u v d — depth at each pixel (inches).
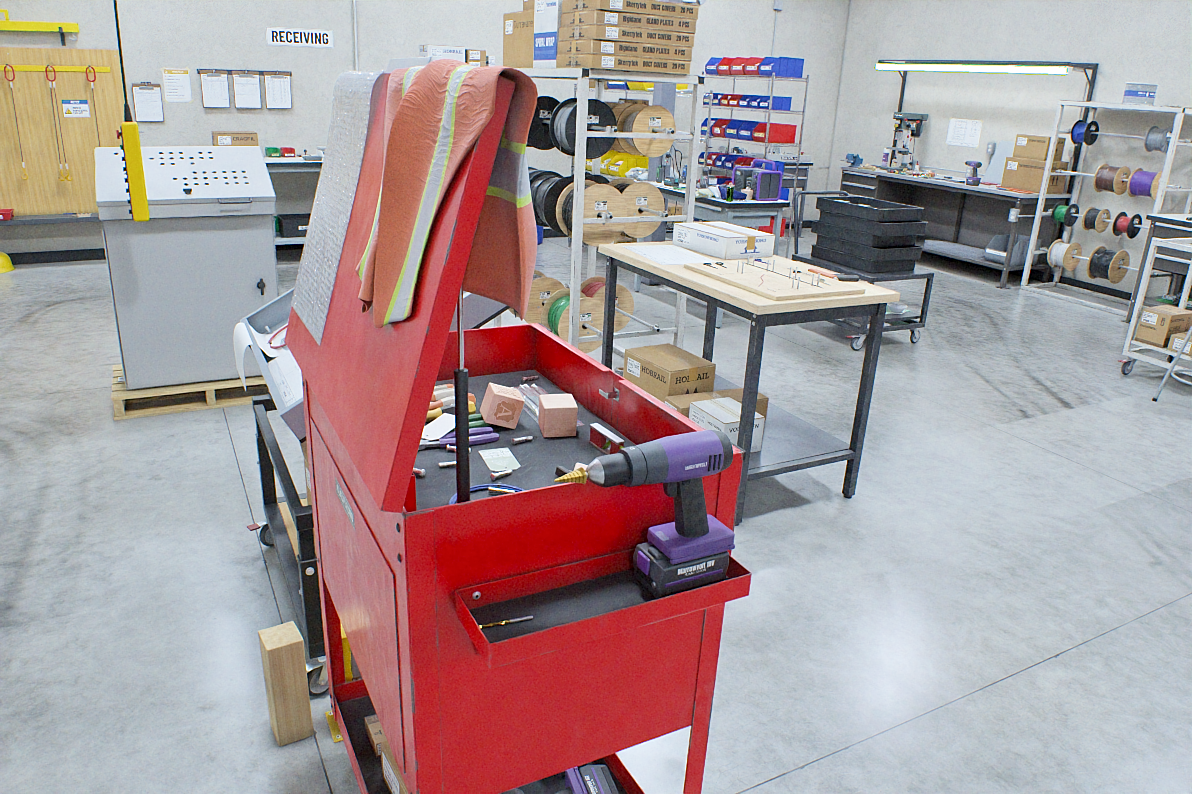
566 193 172.10
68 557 111.12
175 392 159.32
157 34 273.63
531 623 43.69
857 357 217.08
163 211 147.19
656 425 58.77
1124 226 279.94
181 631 97.78
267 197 154.19
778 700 91.75
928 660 99.37
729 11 370.29
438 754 47.26
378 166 49.54
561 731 51.38
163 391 158.44
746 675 95.59
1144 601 113.05
